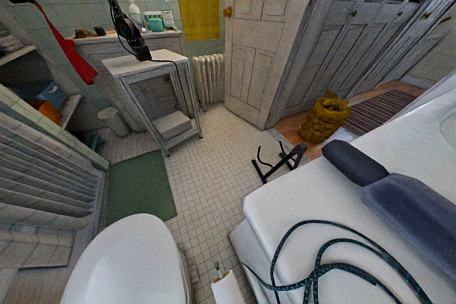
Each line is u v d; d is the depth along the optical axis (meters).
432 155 0.196
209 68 1.352
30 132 0.619
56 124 0.874
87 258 0.408
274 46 0.904
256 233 0.142
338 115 1.029
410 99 1.962
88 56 0.841
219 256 0.745
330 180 0.169
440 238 0.101
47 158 0.625
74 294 0.355
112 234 0.452
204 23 1.151
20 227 0.491
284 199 0.153
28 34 0.848
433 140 0.218
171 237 0.453
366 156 0.147
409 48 1.679
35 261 0.493
